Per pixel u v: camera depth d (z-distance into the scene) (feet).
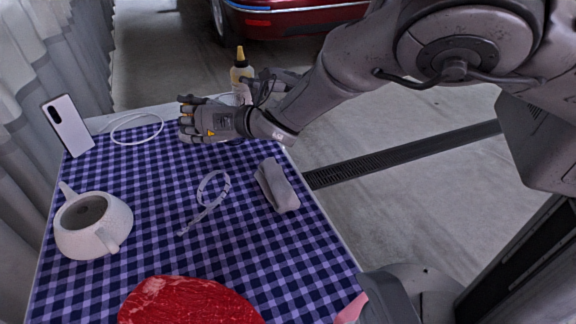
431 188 5.537
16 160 2.875
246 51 10.355
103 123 2.882
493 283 2.750
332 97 1.108
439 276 4.108
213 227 1.980
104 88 6.939
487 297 2.799
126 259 1.808
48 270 1.758
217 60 9.799
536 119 1.515
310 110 1.283
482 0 0.587
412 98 7.965
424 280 3.746
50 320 1.553
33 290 1.670
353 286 1.682
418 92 8.203
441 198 5.356
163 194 2.198
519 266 2.428
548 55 0.682
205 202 2.140
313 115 1.322
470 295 3.131
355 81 0.967
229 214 2.060
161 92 8.226
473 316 2.978
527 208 5.186
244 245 1.878
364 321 0.897
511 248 2.582
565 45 0.665
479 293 2.958
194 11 13.854
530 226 2.401
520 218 5.027
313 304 1.608
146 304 1.550
